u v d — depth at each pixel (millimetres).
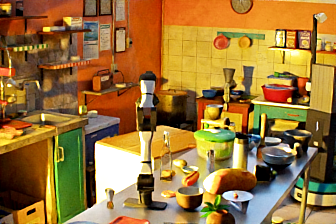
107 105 5461
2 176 4041
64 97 4766
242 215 2213
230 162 2990
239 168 2521
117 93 5616
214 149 2977
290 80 5479
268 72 5838
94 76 5002
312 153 3188
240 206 2257
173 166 2898
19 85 4066
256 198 2418
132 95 5917
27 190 3926
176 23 6272
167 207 2297
